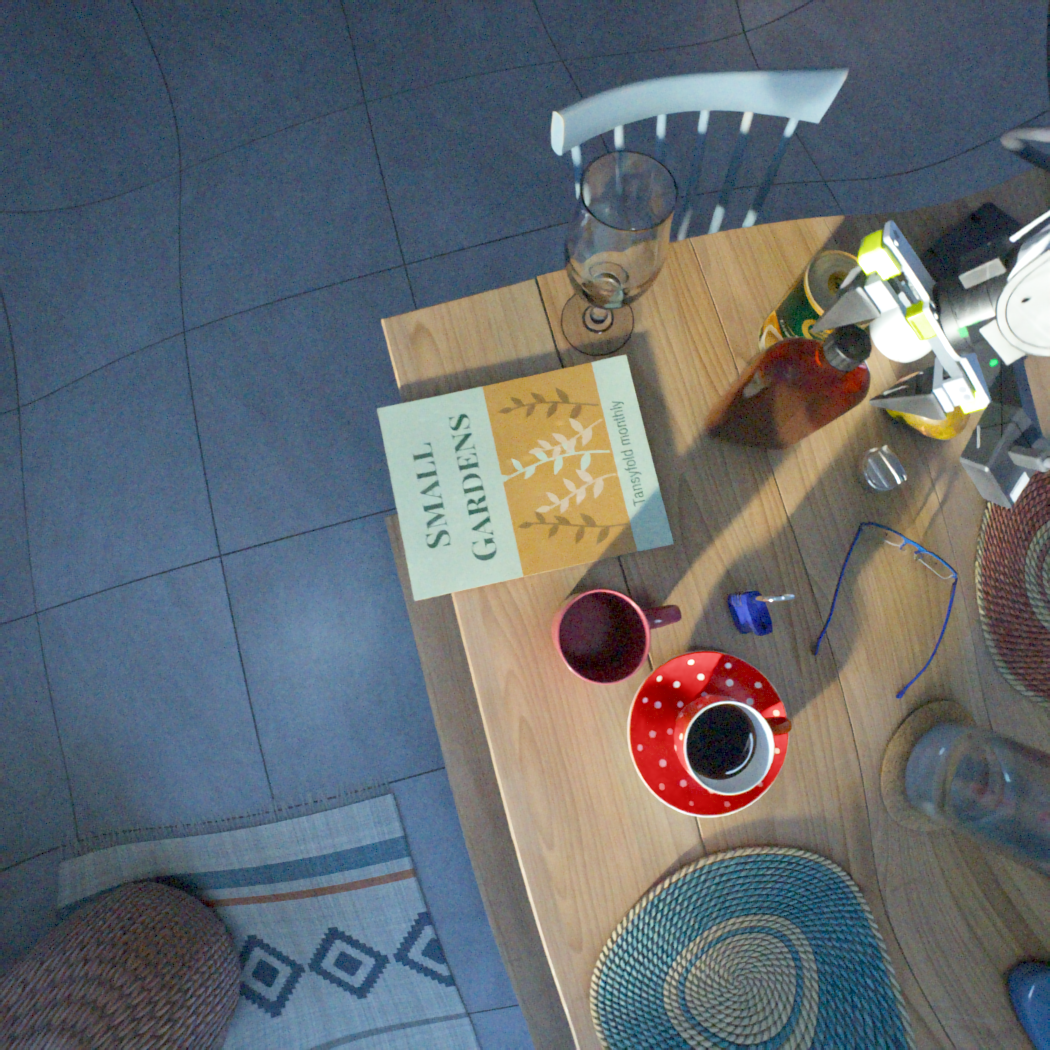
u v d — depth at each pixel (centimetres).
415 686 131.8
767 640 58.4
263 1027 120.8
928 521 59.7
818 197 146.8
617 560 59.9
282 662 133.2
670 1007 52.9
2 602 136.5
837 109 151.5
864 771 56.4
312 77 156.6
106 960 99.6
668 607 55.3
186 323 145.2
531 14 158.3
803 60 154.0
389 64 156.3
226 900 125.1
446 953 123.5
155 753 130.8
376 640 133.4
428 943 123.5
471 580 59.3
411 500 60.5
